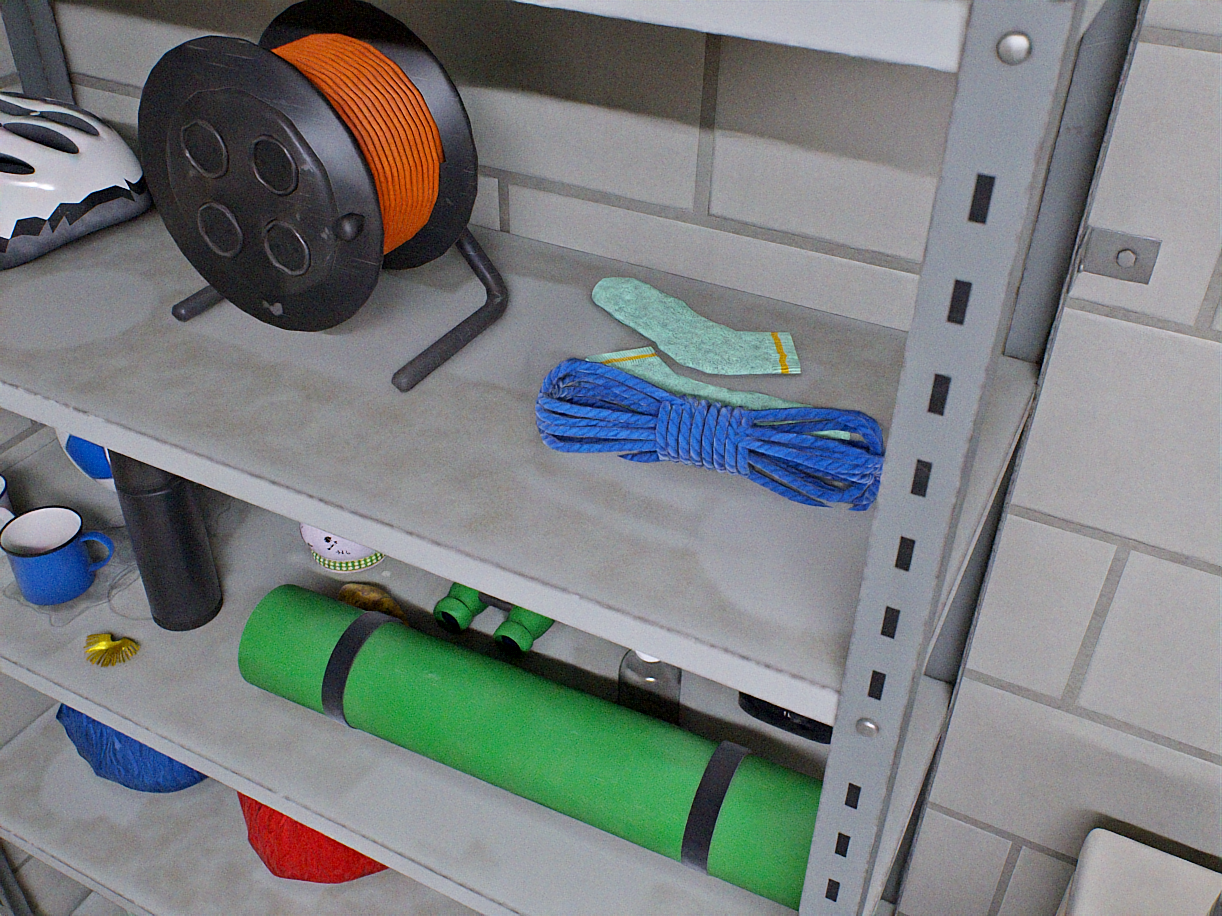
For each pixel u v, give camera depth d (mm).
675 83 1060
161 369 978
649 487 856
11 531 1314
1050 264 961
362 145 882
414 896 1472
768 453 816
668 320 1045
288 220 893
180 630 1282
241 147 877
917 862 1449
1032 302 984
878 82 972
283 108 848
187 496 1206
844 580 777
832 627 740
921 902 1485
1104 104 879
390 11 1163
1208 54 851
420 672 1098
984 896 1424
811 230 1071
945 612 780
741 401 938
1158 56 866
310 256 901
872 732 690
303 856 1436
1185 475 1024
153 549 1214
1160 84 875
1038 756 1270
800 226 1074
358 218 860
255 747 1157
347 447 891
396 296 1090
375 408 935
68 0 1364
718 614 748
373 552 1361
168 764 1529
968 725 1294
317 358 997
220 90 859
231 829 1548
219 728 1176
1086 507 1085
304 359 995
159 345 1010
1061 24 450
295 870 1449
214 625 1296
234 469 868
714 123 1063
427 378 974
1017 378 990
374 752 1155
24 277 1109
